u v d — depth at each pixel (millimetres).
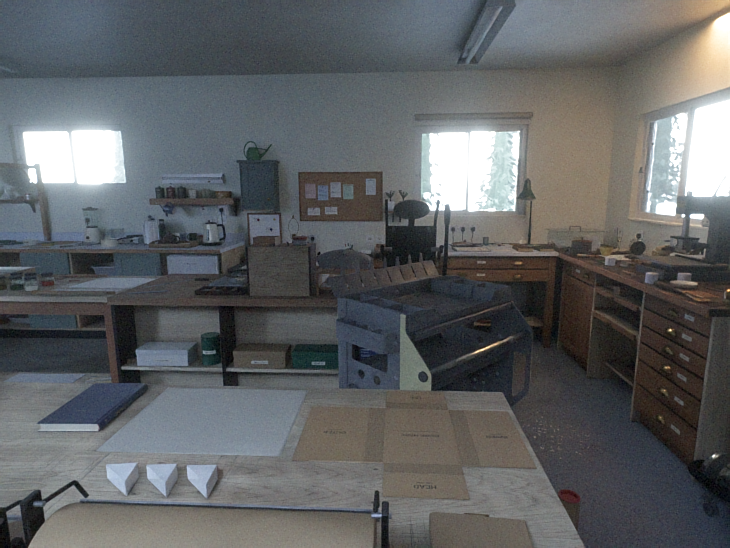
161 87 4625
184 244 4287
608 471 2364
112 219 4906
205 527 520
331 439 1019
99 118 4720
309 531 513
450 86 4452
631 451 2543
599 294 3370
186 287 2641
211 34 3376
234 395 1246
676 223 3429
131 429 1073
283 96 4566
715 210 2801
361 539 503
